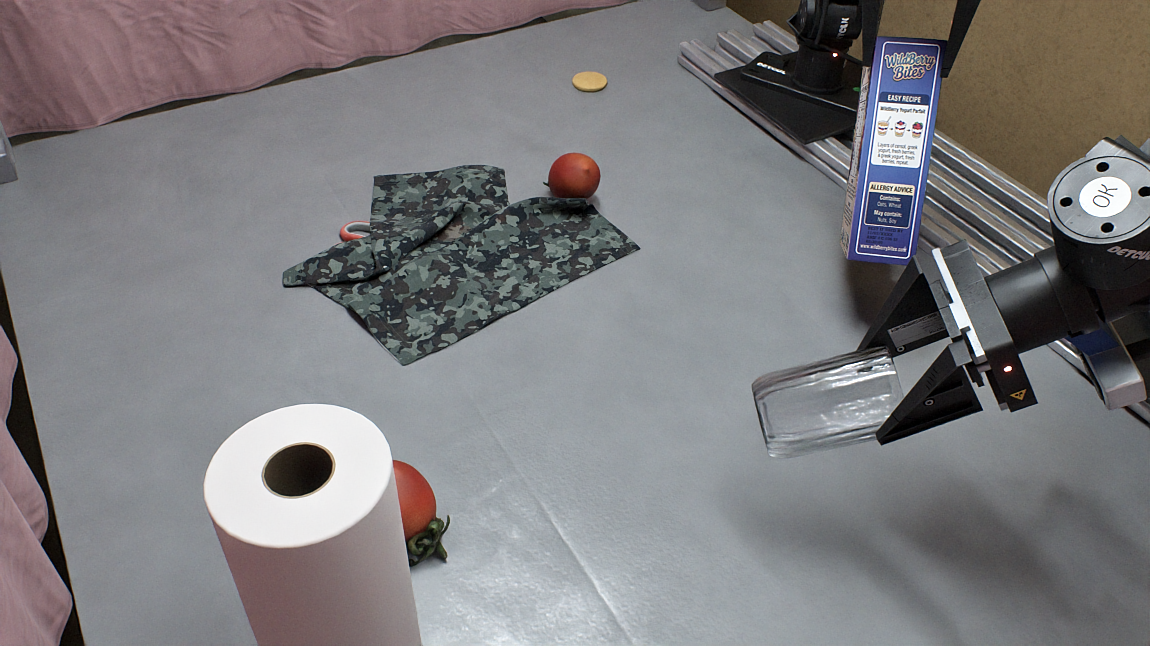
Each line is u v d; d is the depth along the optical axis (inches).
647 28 58.34
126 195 44.95
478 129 49.72
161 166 46.72
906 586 30.67
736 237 43.60
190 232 43.04
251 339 38.18
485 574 30.67
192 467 33.52
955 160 46.52
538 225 43.76
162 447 34.14
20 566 26.56
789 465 34.13
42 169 46.33
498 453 34.25
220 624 29.22
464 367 37.30
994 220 42.90
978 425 35.69
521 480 33.41
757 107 49.24
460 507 32.53
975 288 25.73
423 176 46.41
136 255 41.80
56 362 37.05
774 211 45.09
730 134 49.87
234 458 22.34
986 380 37.38
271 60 52.23
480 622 29.45
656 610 29.87
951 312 25.45
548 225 43.81
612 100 52.11
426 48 116.54
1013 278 25.51
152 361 37.19
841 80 49.62
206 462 33.69
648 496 33.02
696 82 53.71
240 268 41.31
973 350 25.23
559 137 49.33
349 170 46.80
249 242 42.61
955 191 44.72
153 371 36.81
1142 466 34.43
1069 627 29.74
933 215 43.08
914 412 26.87
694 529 32.08
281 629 22.95
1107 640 29.45
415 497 30.10
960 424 35.70
